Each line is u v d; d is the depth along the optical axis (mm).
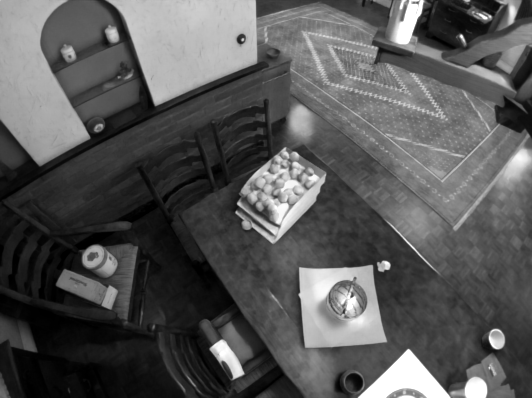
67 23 1148
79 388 1381
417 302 1159
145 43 1382
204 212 1431
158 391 1603
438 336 1072
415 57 375
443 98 3160
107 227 1476
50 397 1003
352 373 987
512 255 2030
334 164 2578
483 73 347
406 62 388
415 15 334
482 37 315
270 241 1332
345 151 2666
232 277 1245
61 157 1494
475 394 853
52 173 1522
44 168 1453
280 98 2560
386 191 2406
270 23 4235
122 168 1853
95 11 1193
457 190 2397
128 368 1674
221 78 1850
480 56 327
